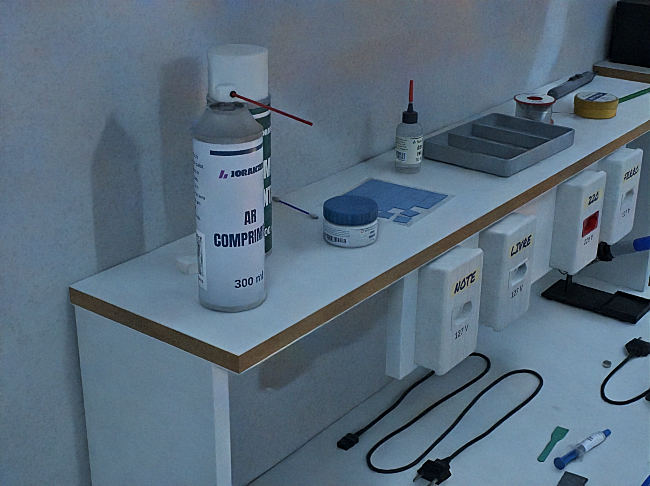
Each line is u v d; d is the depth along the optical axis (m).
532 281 1.226
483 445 1.253
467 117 1.387
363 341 1.309
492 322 1.100
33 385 0.875
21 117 0.796
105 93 0.859
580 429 1.288
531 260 1.122
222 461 0.835
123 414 0.889
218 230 0.803
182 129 0.945
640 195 1.617
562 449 1.247
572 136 1.255
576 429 1.288
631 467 1.213
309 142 1.110
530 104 1.335
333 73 1.114
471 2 1.319
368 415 1.313
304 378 1.218
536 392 1.362
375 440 1.260
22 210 0.819
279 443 1.209
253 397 1.143
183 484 0.866
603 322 1.564
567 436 1.273
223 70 0.858
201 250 0.821
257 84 0.868
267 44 1.013
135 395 0.869
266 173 0.905
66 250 0.867
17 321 0.843
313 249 0.955
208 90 0.960
